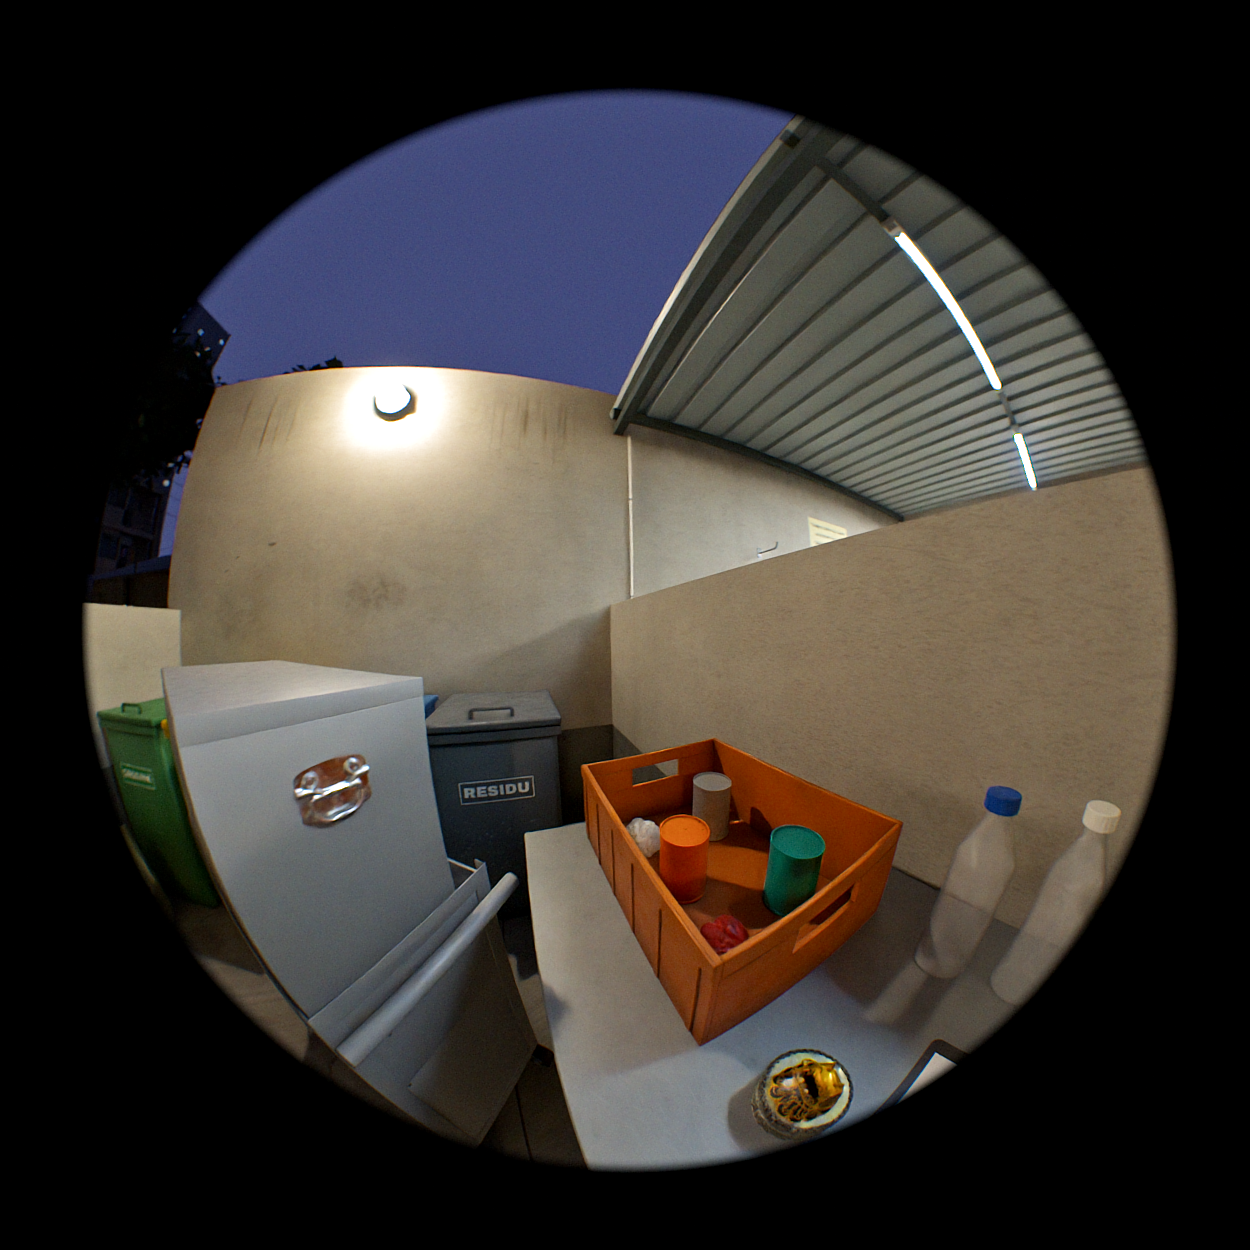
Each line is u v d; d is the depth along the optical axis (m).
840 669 0.434
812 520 2.301
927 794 0.290
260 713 0.167
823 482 2.244
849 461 1.952
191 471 0.743
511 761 0.913
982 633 0.245
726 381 1.323
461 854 0.837
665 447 1.787
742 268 0.718
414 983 0.187
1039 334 0.433
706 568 1.883
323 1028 0.099
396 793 0.293
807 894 0.264
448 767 0.840
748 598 0.639
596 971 0.223
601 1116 0.080
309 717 0.211
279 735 0.181
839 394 1.313
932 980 0.133
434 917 0.292
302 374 0.976
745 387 1.354
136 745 0.354
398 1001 0.160
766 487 2.107
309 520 1.078
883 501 2.558
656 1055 0.134
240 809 0.134
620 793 0.491
